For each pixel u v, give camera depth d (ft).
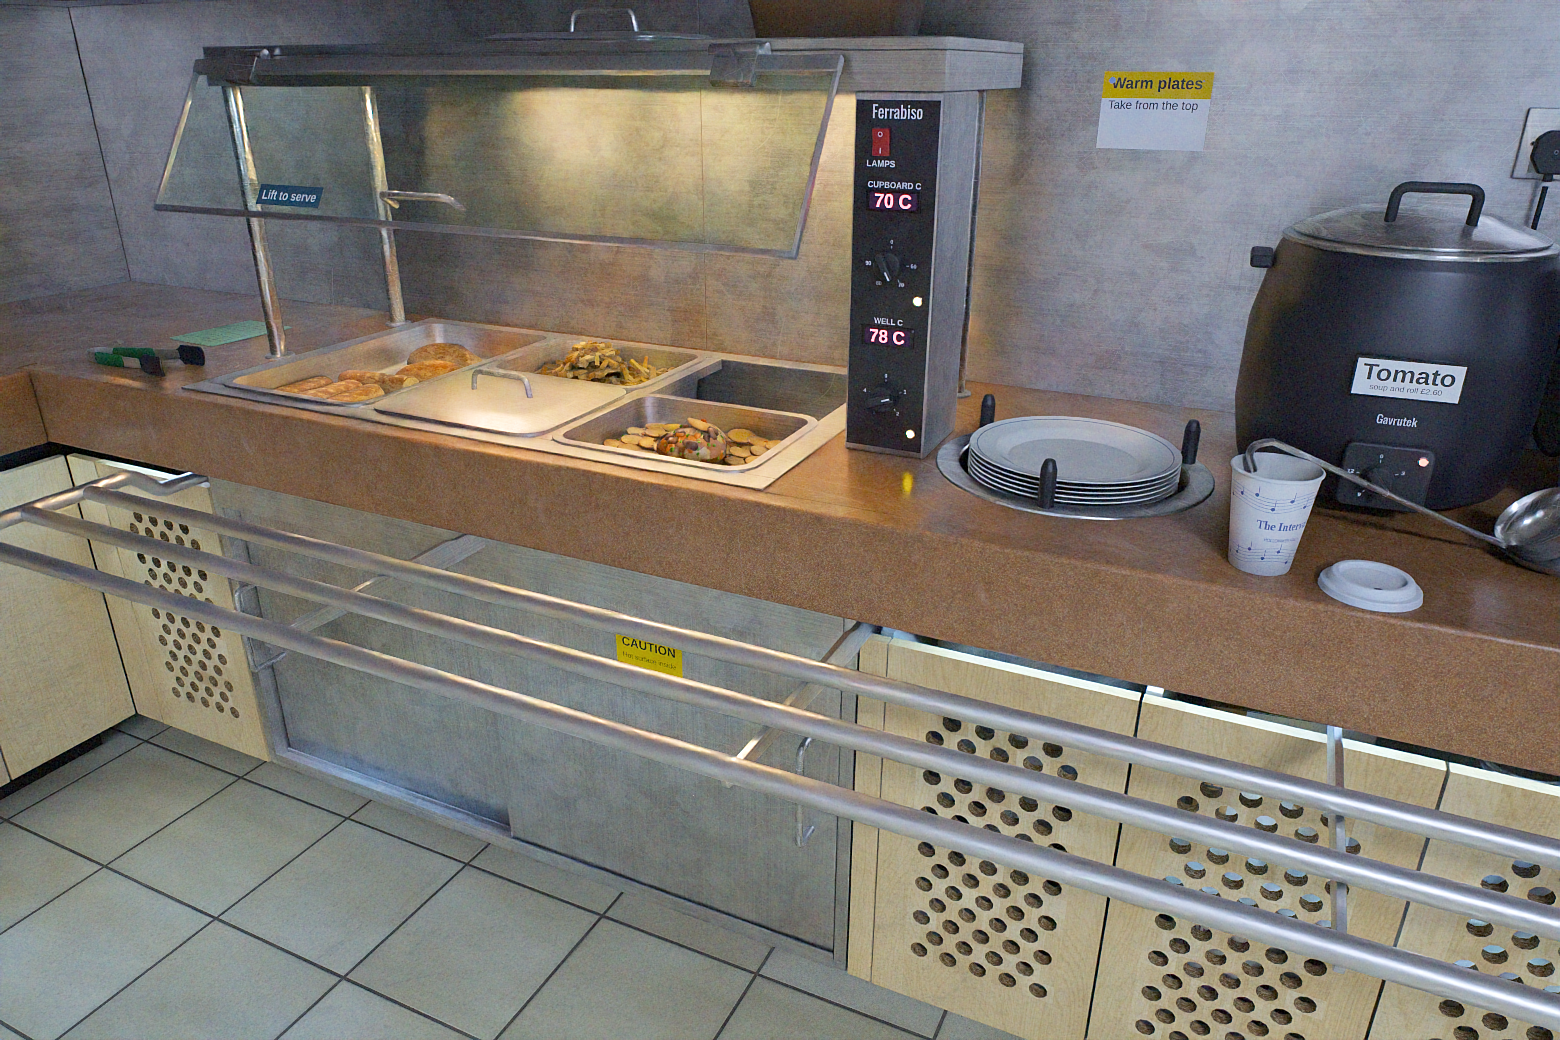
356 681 6.217
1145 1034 4.520
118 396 5.823
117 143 8.197
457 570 5.503
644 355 6.505
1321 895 3.942
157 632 6.776
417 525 5.360
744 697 3.566
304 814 6.882
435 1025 5.359
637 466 4.584
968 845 2.927
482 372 5.451
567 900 6.173
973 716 3.524
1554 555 3.598
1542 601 3.444
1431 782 3.618
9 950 5.803
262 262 6.126
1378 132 4.665
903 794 4.625
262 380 5.997
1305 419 4.071
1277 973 4.139
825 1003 5.492
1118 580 3.695
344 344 6.625
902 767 4.575
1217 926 2.677
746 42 4.318
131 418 5.843
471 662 5.712
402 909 6.103
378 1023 5.369
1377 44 4.554
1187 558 3.748
